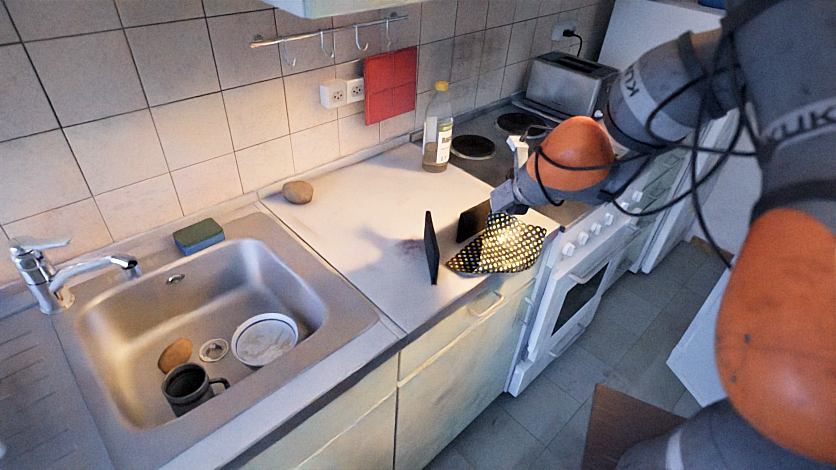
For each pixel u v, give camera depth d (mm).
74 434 709
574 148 764
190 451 695
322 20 1104
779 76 463
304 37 1061
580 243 1324
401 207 1227
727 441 501
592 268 1379
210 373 982
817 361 349
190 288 1069
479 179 1363
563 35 1811
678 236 2402
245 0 959
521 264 1072
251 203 1207
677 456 551
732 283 436
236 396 770
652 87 632
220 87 1012
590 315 1901
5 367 793
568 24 1805
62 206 908
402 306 948
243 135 1105
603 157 778
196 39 929
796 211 411
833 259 370
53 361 808
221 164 1101
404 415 1138
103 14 805
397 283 1000
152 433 713
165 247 1053
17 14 729
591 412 747
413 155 1455
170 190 1044
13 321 871
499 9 1535
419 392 1133
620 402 763
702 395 1818
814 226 391
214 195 1128
